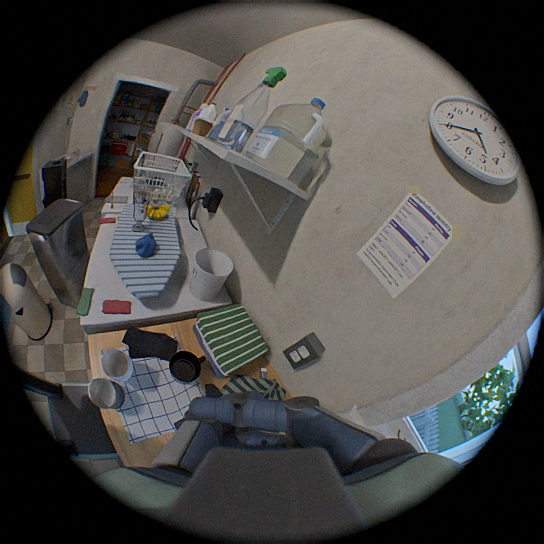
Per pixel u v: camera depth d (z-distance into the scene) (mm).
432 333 209
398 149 225
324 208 392
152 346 367
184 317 546
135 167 549
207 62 821
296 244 464
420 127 161
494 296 97
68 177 549
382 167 266
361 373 325
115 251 395
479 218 118
